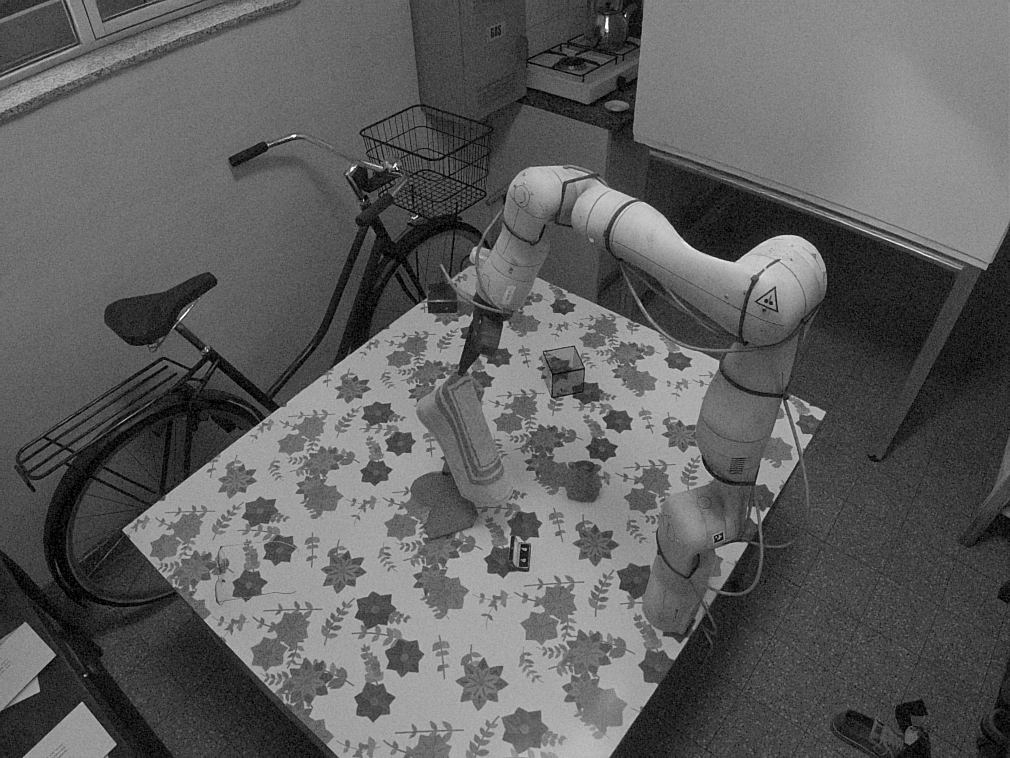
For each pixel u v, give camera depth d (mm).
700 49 1905
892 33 1539
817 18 1639
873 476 2303
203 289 1637
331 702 1091
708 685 1830
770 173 1990
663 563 1040
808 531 2163
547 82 2470
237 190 1967
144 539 1322
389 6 2083
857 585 2015
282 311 2323
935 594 1972
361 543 1309
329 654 1151
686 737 1733
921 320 2878
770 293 642
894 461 2343
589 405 1542
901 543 2108
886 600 1972
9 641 1130
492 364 1646
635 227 755
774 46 1759
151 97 1631
